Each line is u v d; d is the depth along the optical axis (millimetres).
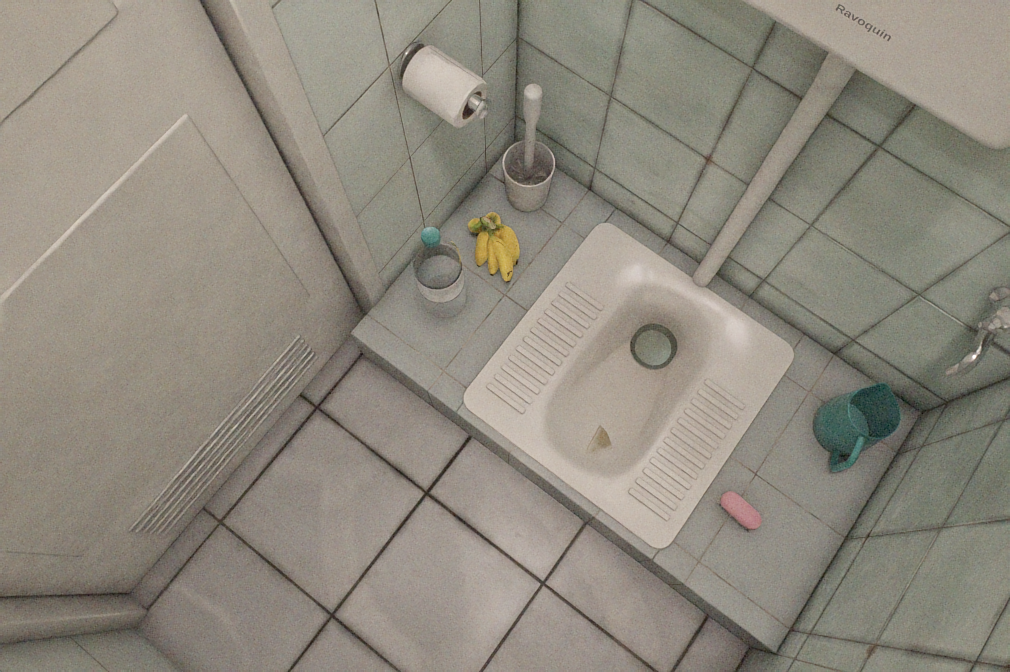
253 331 1343
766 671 1434
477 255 1628
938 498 1253
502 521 1657
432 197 1543
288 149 1067
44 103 722
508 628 1596
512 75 1509
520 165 1628
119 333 1026
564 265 1649
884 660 1074
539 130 1643
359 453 1694
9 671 1115
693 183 1438
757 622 1456
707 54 1146
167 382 1205
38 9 658
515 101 1611
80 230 854
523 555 1638
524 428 1548
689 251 1652
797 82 1079
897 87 815
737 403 1565
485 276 1646
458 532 1650
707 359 1603
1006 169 975
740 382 1582
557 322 1611
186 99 874
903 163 1075
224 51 878
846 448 1489
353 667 1571
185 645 1578
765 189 1234
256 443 1677
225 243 1107
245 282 1220
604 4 1200
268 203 1144
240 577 1617
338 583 1616
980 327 1143
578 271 1646
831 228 1288
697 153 1357
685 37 1147
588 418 1625
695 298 1634
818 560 1489
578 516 1647
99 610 1417
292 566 1625
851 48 812
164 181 921
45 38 680
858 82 1012
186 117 888
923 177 1072
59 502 1153
